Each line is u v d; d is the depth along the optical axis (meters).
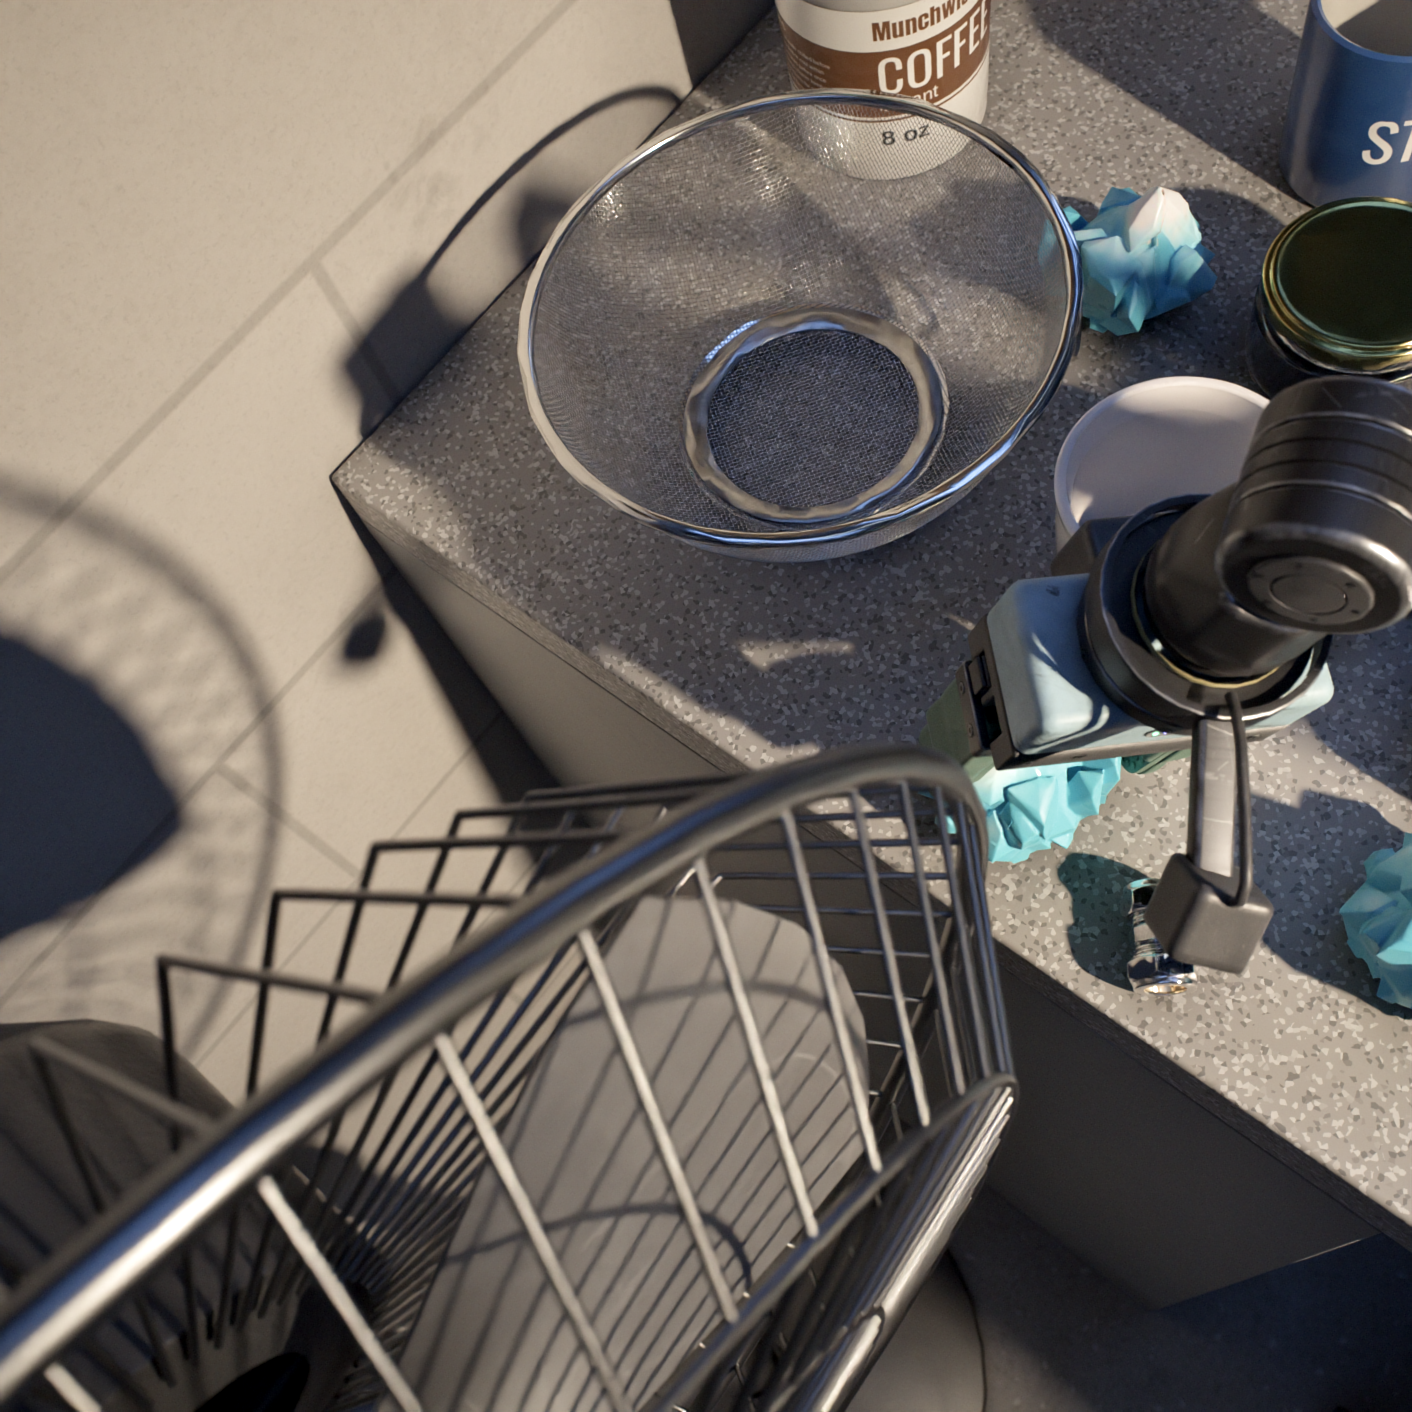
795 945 0.326
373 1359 0.156
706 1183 0.347
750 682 0.644
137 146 0.559
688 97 0.801
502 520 0.707
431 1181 0.347
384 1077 0.159
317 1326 0.343
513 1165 0.287
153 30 0.539
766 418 0.701
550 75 0.714
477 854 1.093
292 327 0.670
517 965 0.171
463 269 0.739
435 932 1.107
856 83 0.691
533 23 0.686
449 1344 0.307
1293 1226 0.634
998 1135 0.346
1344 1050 0.534
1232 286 0.681
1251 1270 0.793
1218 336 0.671
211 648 0.743
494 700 0.992
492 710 0.997
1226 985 0.552
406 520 0.718
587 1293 0.329
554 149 0.744
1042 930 0.574
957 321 0.703
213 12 0.554
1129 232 0.631
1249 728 0.460
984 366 0.689
